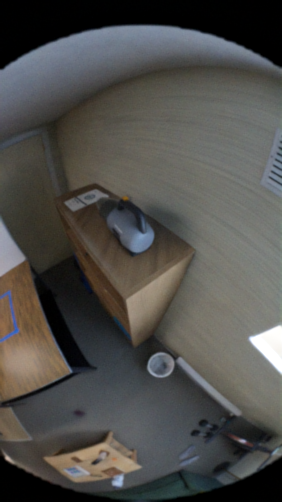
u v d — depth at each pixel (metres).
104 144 0.574
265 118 0.114
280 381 0.326
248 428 0.638
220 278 0.473
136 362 1.454
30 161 1.052
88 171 0.874
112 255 0.475
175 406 1.093
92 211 0.640
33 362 0.708
